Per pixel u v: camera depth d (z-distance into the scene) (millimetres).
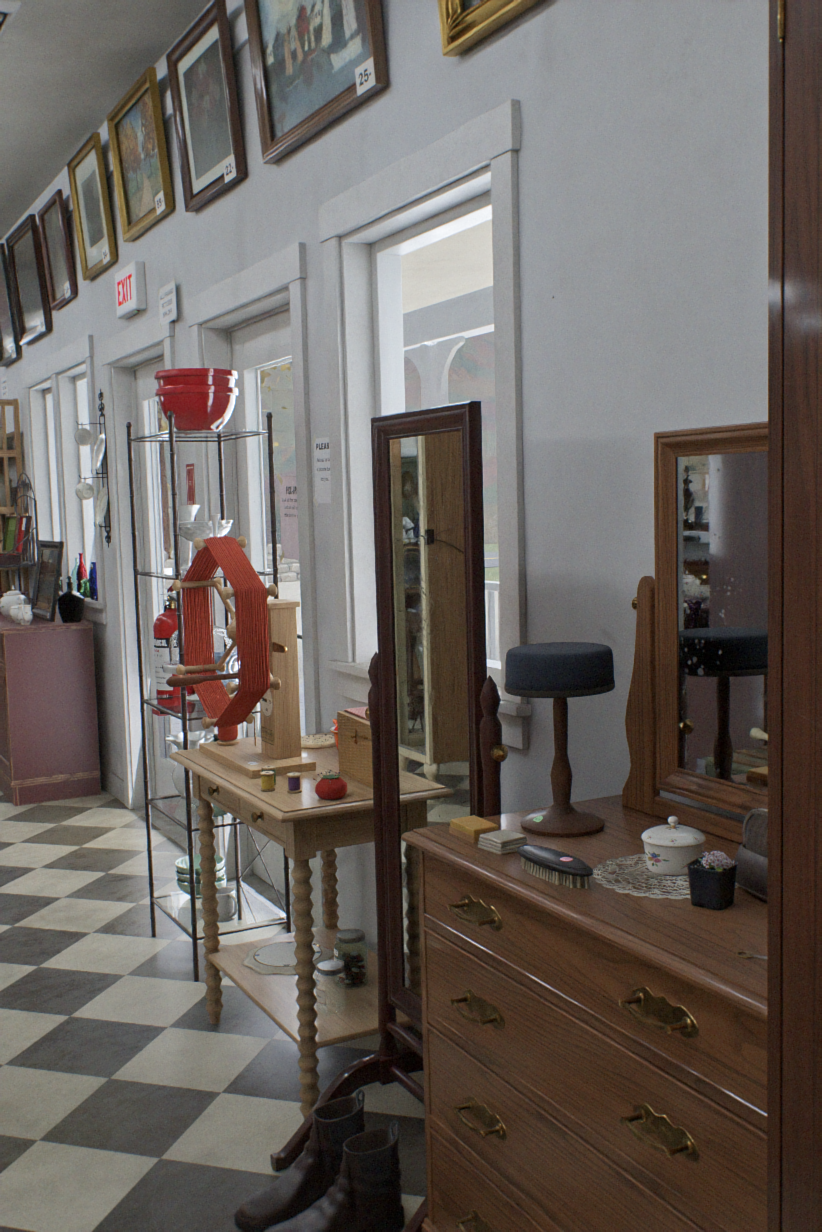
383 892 2652
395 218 3095
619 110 2279
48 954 3891
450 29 2691
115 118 4978
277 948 3302
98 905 4359
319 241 3432
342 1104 2517
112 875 4712
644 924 1611
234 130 3895
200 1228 2390
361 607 3459
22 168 6058
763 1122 1397
